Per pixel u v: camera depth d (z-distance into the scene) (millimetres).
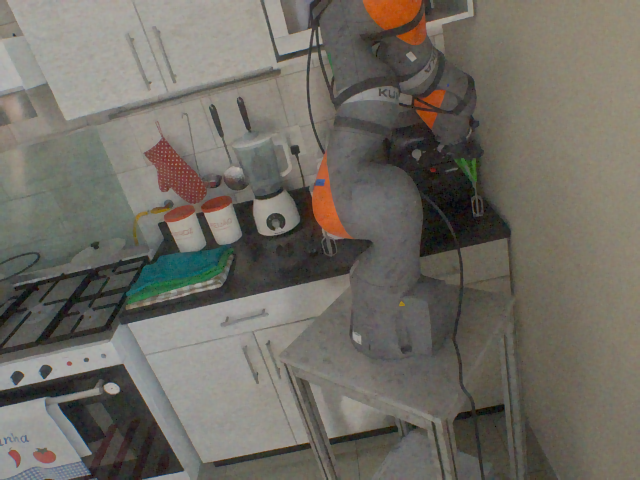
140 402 1664
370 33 1023
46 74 1475
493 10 1234
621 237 878
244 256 1745
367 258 1092
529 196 1283
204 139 1917
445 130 1347
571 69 916
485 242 1487
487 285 1597
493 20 1249
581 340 1164
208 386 1765
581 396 1248
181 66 1476
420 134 1570
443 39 1773
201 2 1397
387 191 971
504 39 1206
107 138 1903
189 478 1864
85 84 1492
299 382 1260
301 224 1867
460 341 1126
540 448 1720
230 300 1593
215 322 1633
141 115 1866
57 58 1455
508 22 1158
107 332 1572
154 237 2111
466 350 1096
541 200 1208
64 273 2016
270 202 1773
